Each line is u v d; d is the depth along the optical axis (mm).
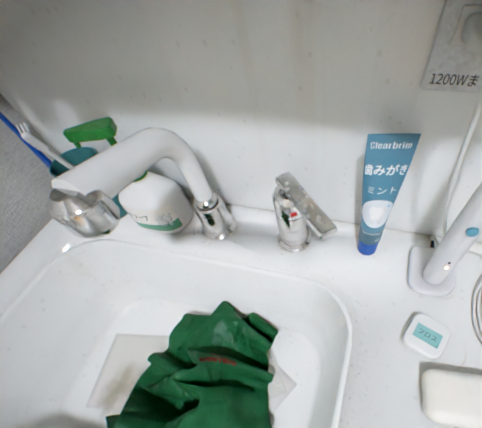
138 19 247
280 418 405
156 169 413
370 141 243
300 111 280
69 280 427
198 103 302
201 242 404
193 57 262
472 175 291
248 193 406
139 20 247
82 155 397
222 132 326
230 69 263
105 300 480
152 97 311
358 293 345
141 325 496
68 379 440
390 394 284
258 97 279
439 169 295
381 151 250
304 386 425
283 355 452
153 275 459
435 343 291
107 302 484
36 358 398
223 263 385
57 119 378
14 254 446
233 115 304
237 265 380
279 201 313
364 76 239
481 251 366
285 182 301
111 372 455
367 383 291
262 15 221
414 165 299
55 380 423
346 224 404
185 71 276
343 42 222
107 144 394
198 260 393
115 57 282
